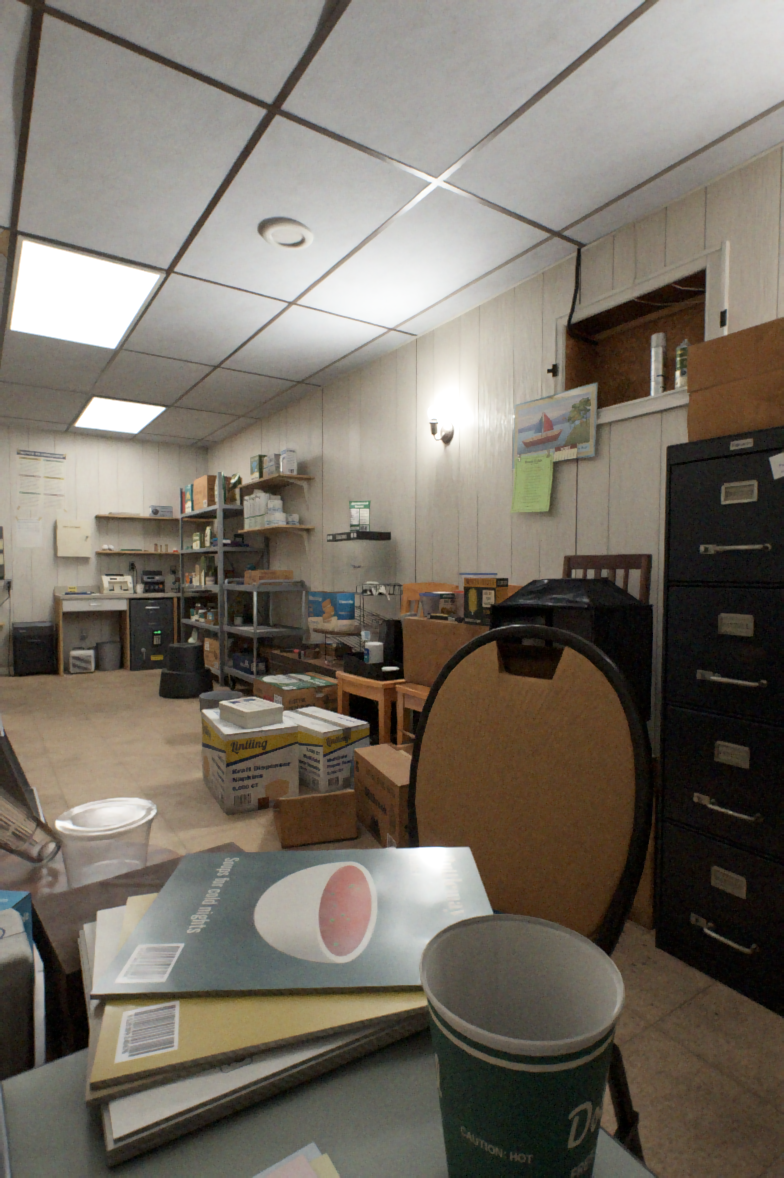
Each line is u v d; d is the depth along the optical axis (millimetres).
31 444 5990
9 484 5903
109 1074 329
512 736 990
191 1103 320
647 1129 1114
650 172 2132
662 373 2400
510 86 1755
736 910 1471
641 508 2446
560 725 945
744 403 1474
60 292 3031
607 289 2552
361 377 4174
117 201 2300
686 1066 1256
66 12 1526
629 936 1703
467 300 3144
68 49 1634
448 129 1926
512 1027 318
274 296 3105
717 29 1567
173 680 4844
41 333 3557
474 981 318
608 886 862
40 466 6038
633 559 2301
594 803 890
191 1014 374
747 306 2095
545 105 1826
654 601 2409
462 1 1492
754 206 2069
